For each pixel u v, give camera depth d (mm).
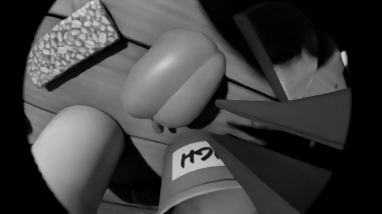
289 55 145
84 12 118
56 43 124
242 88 190
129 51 152
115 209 249
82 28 123
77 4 125
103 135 153
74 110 156
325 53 183
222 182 124
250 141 233
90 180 114
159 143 212
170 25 147
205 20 149
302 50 146
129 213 254
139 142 204
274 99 224
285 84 161
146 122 192
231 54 168
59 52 129
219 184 123
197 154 163
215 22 151
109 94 169
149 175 236
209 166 144
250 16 124
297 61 150
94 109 169
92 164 124
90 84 161
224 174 136
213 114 200
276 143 245
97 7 118
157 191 229
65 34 123
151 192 228
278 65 148
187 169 148
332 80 205
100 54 149
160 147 213
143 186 247
